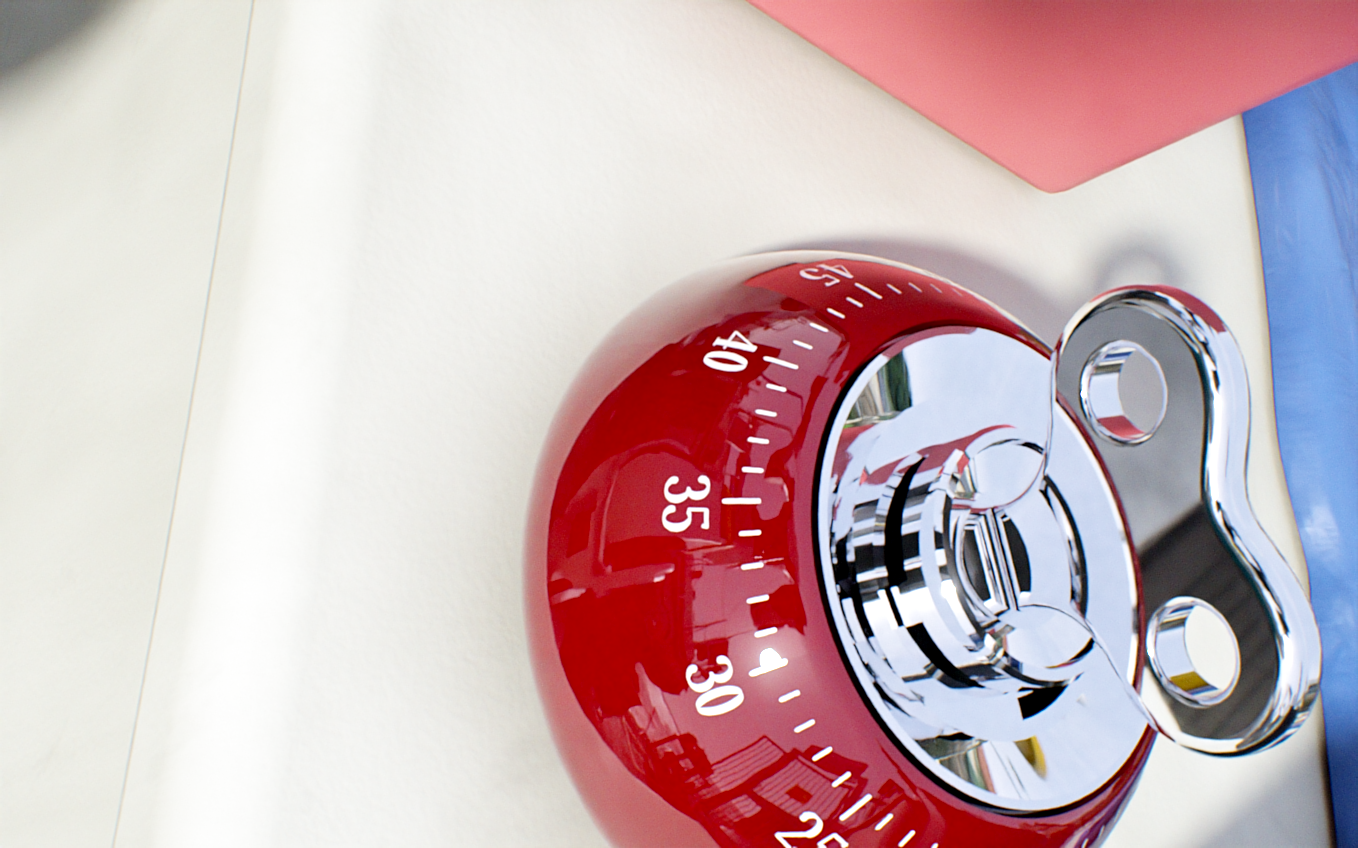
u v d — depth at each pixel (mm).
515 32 244
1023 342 224
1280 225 329
